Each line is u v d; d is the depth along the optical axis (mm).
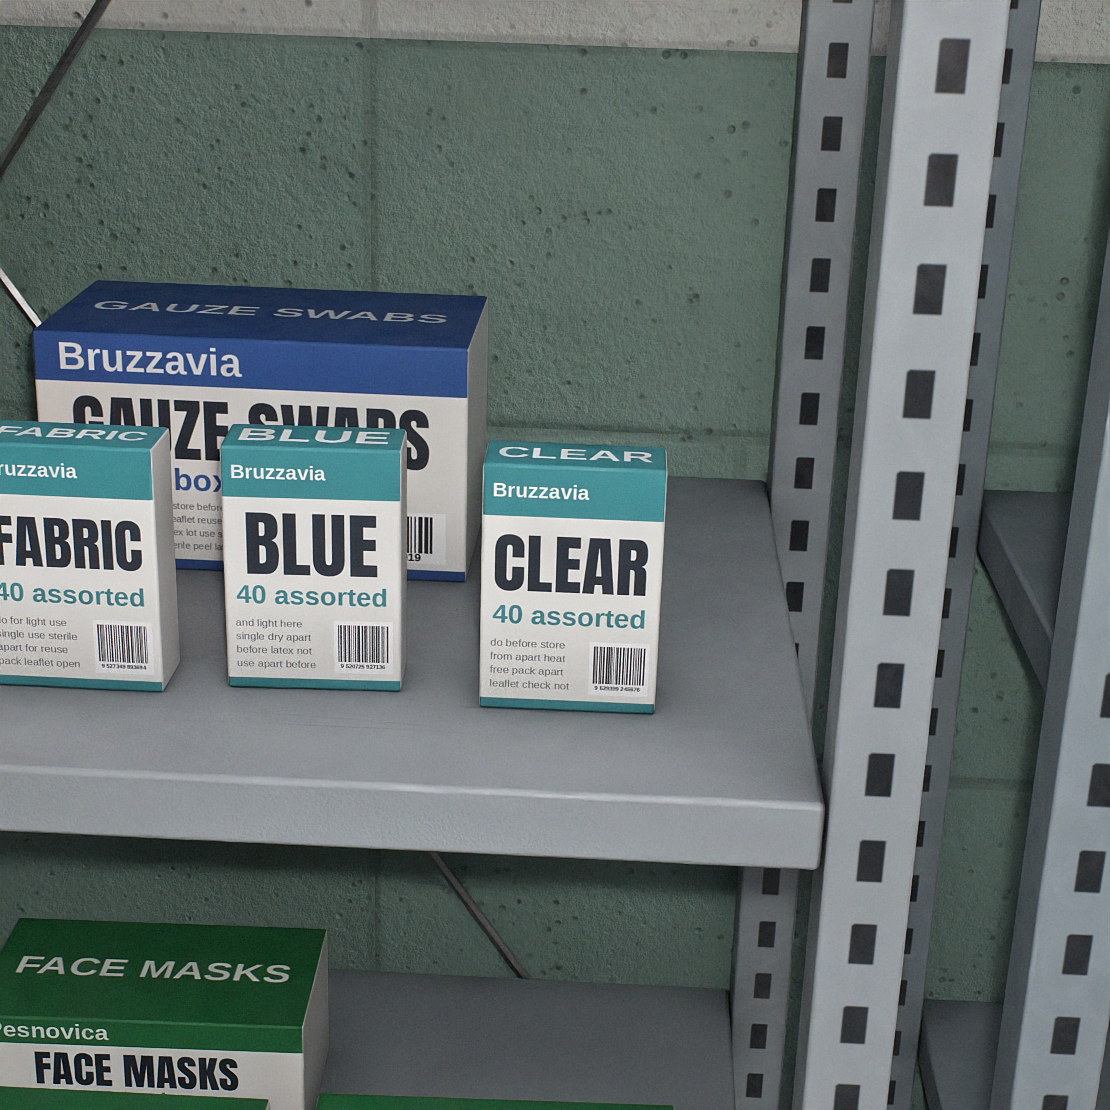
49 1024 1027
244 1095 1041
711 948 1234
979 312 1022
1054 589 946
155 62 1044
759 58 1031
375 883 1230
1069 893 734
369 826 738
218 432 907
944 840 1198
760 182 1054
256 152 1060
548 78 1038
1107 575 686
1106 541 681
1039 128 1036
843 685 706
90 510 773
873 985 752
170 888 1235
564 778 741
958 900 1213
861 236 1062
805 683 1106
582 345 1092
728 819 731
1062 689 713
